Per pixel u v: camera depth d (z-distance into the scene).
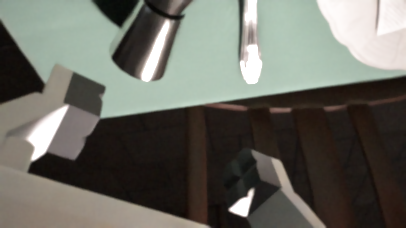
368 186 2.097
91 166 1.772
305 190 2.099
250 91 0.296
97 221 0.053
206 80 0.283
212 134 1.602
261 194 0.113
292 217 0.109
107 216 0.055
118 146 1.643
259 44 0.250
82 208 0.054
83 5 0.224
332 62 0.274
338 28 0.222
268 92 0.299
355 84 0.529
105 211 0.056
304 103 0.518
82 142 0.091
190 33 0.245
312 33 0.251
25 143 0.066
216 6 0.229
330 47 0.262
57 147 0.091
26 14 0.227
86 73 0.271
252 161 0.117
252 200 0.115
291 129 1.601
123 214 0.058
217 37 0.249
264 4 0.230
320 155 0.470
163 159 1.754
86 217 0.053
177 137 1.608
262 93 0.299
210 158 1.767
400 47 0.242
